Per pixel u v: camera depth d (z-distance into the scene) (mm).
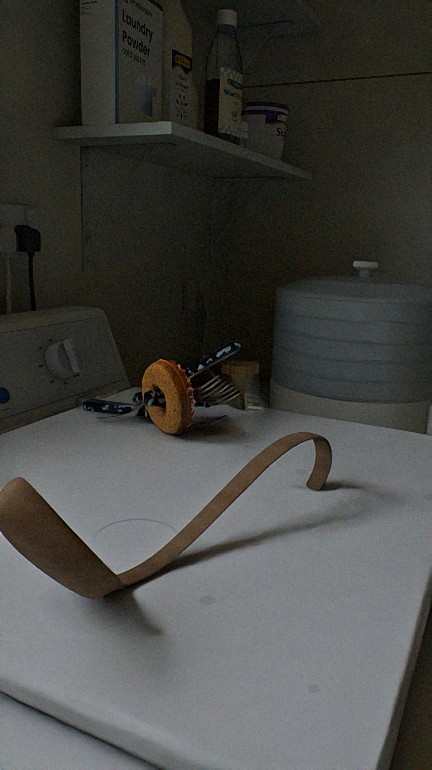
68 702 285
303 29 1346
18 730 290
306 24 1315
